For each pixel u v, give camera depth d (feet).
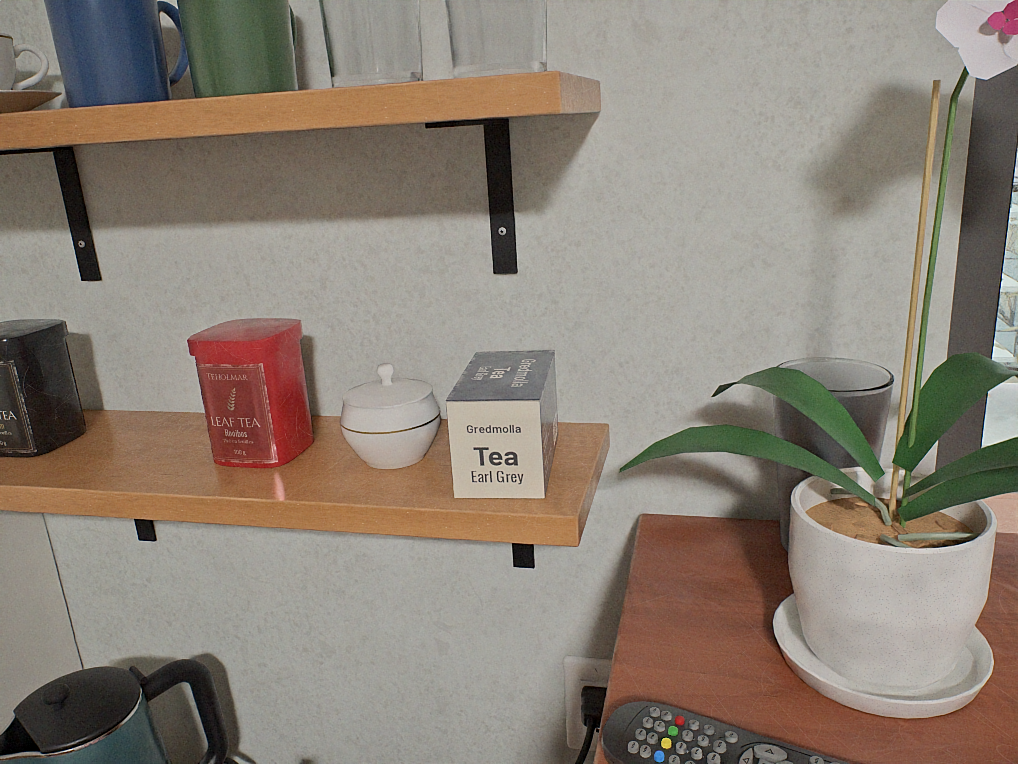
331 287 2.571
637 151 2.232
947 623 1.532
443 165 2.369
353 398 2.208
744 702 1.659
